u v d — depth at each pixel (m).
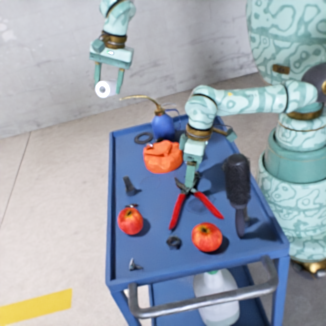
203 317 1.103
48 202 2.238
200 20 2.781
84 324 1.483
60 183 2.384
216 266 0.681
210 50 2.959
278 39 0.907
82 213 2.077
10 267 1.845
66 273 1.730
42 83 2.900
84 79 2.939
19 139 3.082
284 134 1.145
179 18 2.743
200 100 0.721
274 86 0.745
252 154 2.188
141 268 0.720
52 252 1.868
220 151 1.002
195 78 3.109
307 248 1.274
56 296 1.631
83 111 3.134
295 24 0.849
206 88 0.737
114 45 0.798
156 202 0.883
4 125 3.093
